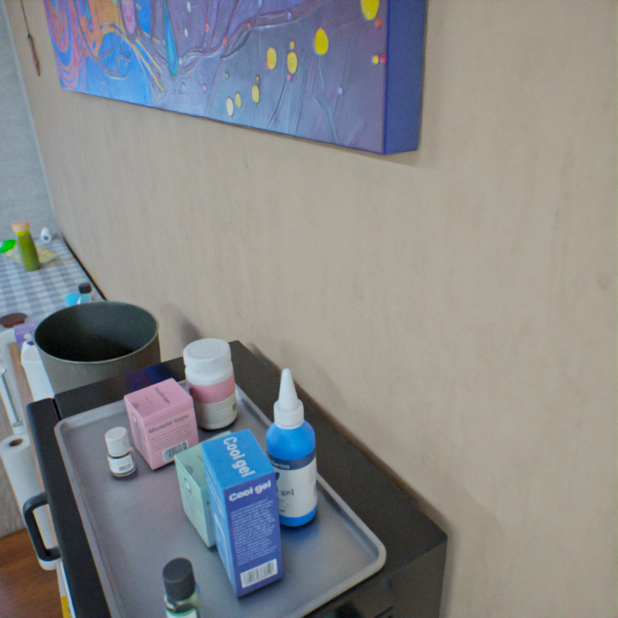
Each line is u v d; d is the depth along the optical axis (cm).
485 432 43.2
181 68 68.2
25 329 147.9
